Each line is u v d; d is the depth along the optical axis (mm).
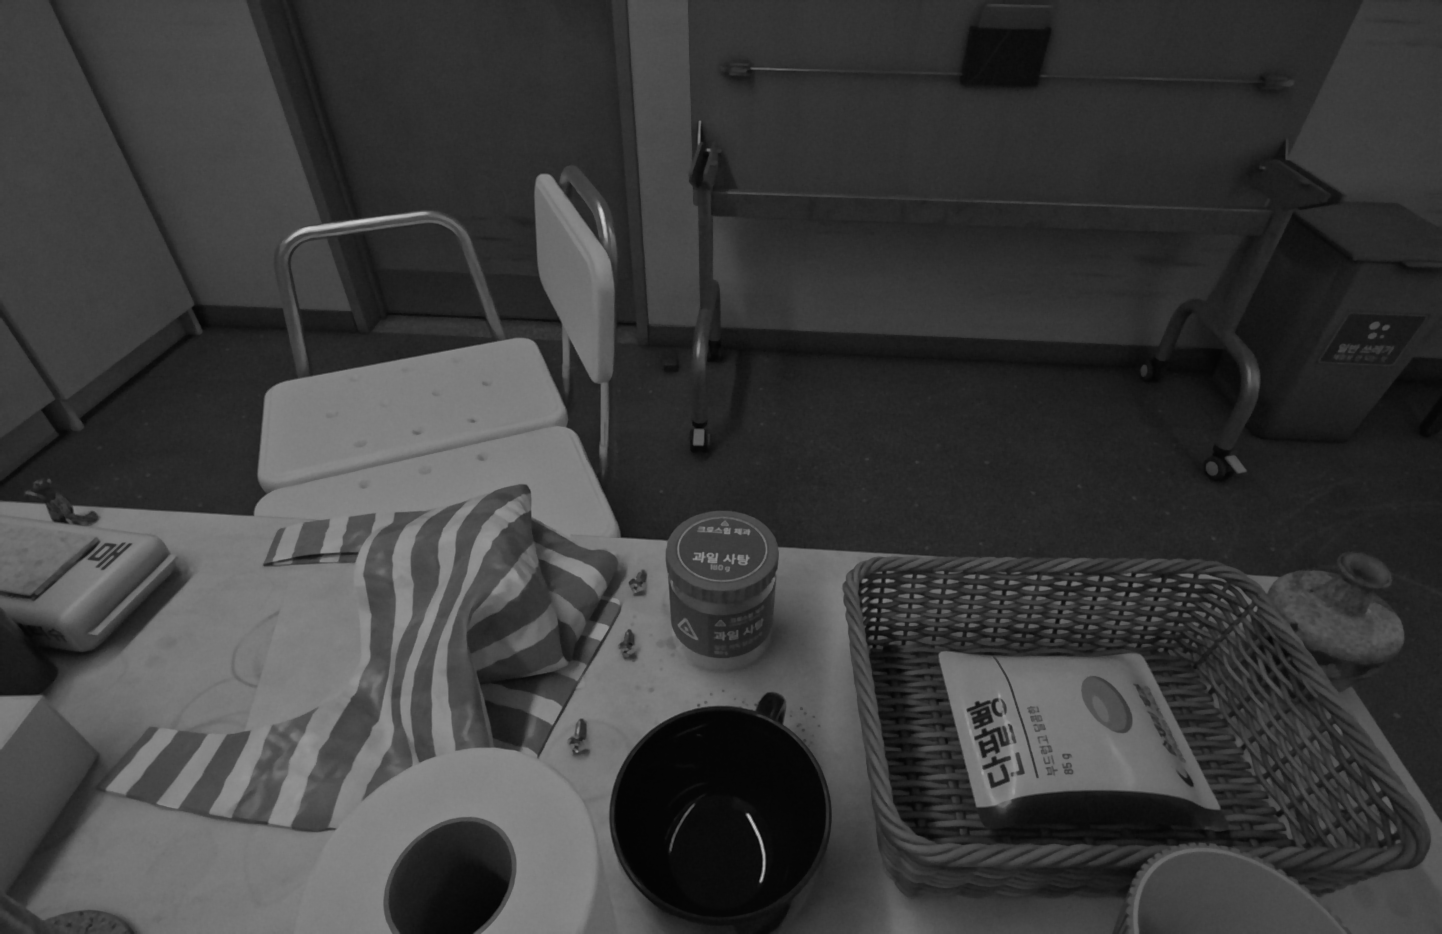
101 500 1820
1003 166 1830
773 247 2177
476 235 2345
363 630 586
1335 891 459
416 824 262
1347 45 1762
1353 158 1913
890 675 567
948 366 2321
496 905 308
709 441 2018
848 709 554
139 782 503
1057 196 1867
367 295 2434
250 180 2170
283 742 506
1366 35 1746
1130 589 558
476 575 538
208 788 498
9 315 1815
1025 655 582
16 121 1802
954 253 2148
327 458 1156
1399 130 1865
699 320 1906
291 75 2005
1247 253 1800
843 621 617
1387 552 1714
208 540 684
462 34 1992
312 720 516
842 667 582
